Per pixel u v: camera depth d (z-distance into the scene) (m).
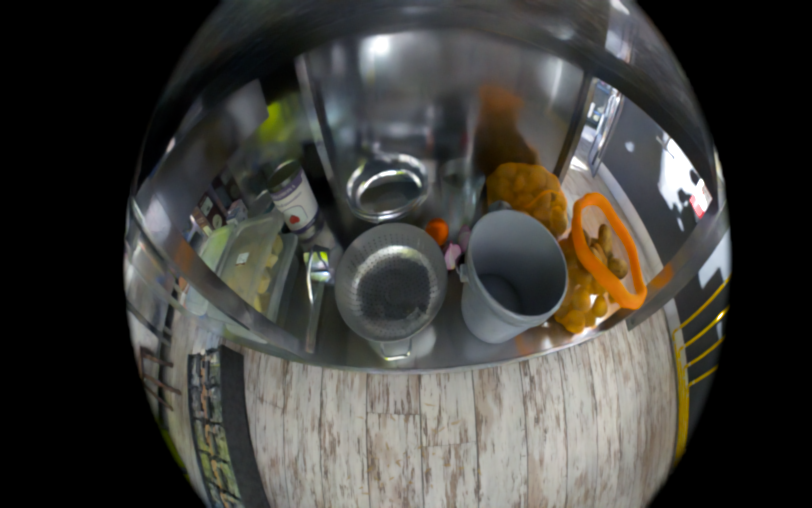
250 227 0.657
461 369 0.451
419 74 0.472
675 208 0.463
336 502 0.342
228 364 0.450
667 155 0.433
